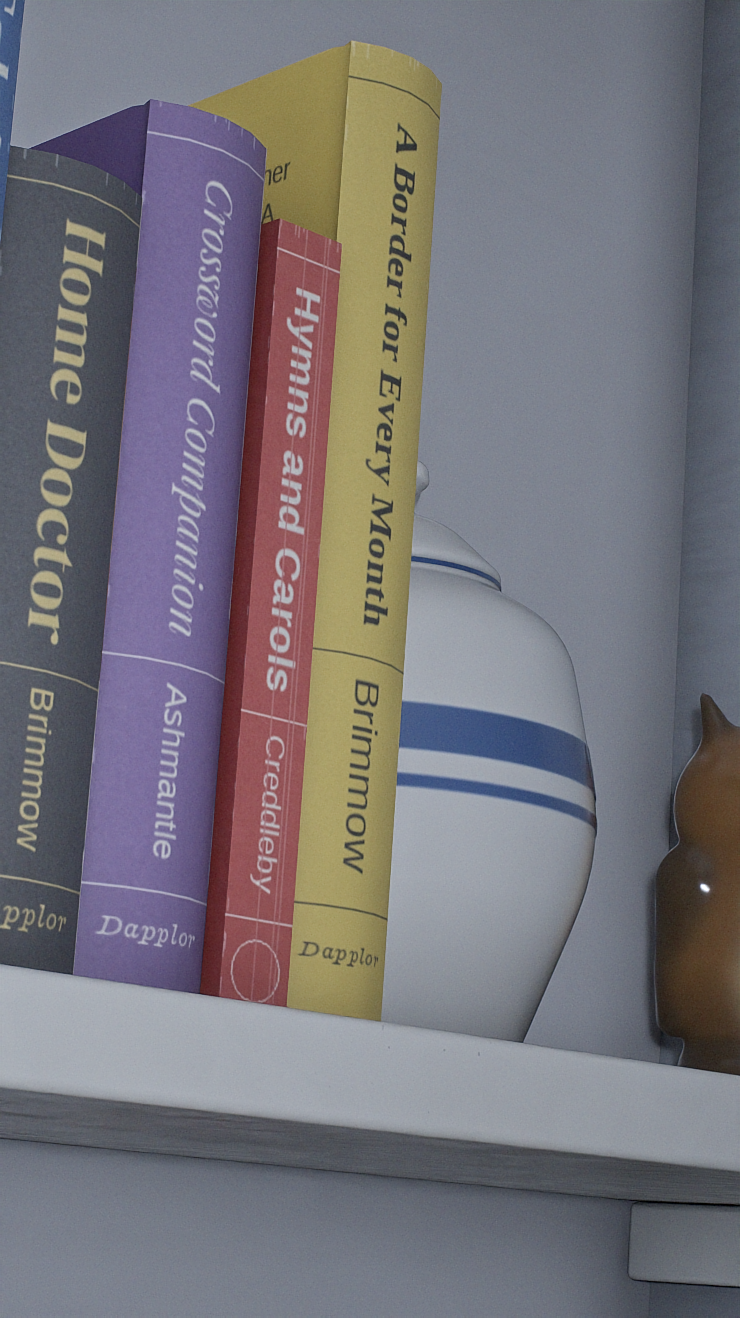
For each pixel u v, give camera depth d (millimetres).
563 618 1075
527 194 1089
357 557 692
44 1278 868
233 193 677
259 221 689
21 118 914
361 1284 961
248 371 680
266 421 676
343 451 695
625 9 1145
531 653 802
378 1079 649
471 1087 670
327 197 713
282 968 659
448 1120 664
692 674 1113
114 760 634
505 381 1067
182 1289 906
